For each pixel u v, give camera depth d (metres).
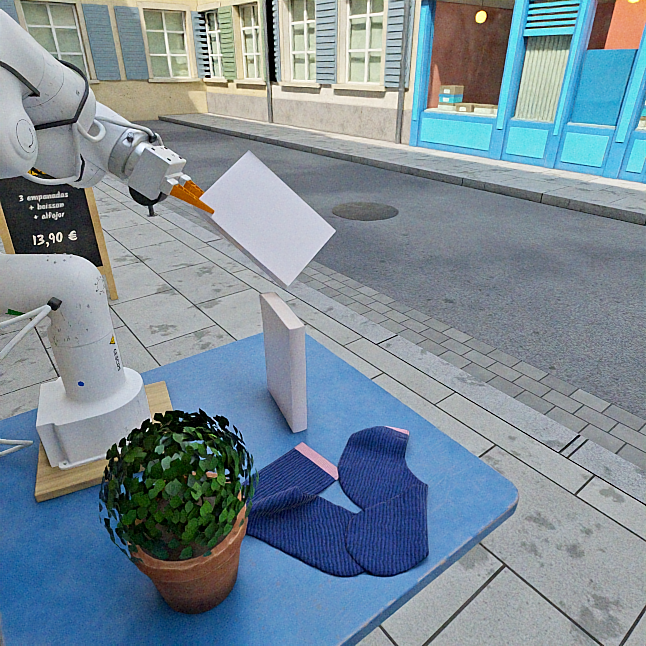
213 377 0.870
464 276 3.169
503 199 4.996
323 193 5.219
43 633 0.478
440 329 2.532
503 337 2.458
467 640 1.161
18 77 0.452
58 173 0.608
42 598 0.509
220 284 3.046
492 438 1.791
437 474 0.664
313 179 5.860
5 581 0.526
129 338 2.443
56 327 0.594
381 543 0.560
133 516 0.390
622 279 3.128
